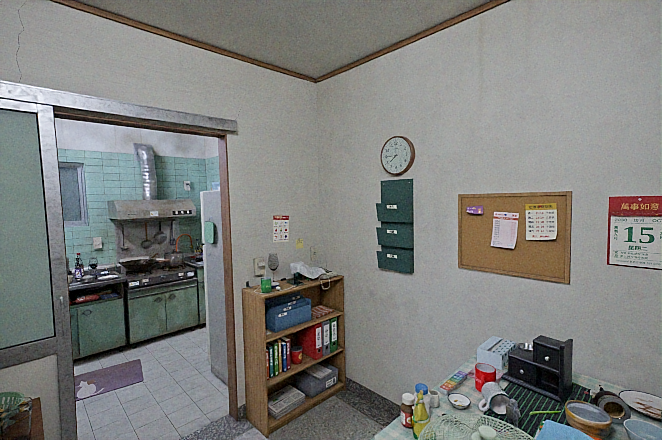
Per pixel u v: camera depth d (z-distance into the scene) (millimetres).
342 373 2705
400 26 1950
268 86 2453
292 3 1699
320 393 2572
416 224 2148
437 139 2004
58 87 1641
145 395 2723
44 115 1572
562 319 1598
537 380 1406
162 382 2906
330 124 2677
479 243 1848
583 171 1504
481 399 1352
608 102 1431
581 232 1523
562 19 1530
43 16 1600
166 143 4178
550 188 1598
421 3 1728
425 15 1842
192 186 4414
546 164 1604
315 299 2813
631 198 1393
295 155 2646
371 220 2424
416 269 2169
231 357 2371
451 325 2015
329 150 2705
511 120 1703
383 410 2448
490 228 1799
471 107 1846
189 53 2057
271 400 2412
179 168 4293
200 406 2552
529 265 1674
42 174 1579
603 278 1478
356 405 2512
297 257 2695
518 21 1657
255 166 2398
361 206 2487
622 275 1432
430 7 1767
